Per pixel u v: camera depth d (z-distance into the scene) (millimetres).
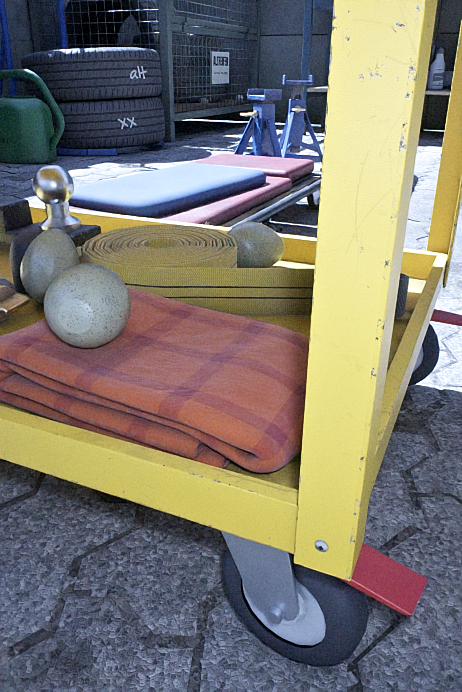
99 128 2509
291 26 3796
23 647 400
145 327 464
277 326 468
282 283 574
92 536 495
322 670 386
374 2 189
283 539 303
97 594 441
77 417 395
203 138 3240
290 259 759
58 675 381
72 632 410
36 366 402
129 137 2573
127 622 419
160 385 382
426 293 564
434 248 693
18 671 383
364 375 243
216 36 3570
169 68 2918
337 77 203
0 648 399
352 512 273
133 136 2583
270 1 3789
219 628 414
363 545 349
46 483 557
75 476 352
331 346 244
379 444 340
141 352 429
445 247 687
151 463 321
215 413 355
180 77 3056
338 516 277
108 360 414
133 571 461
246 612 392
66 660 390
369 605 432
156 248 627
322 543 286
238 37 3568
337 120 208
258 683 377
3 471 572
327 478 271
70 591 444
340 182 216
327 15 3686
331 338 242
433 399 706
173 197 1099
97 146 2544
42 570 461
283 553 344
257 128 1877
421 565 467
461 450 610
